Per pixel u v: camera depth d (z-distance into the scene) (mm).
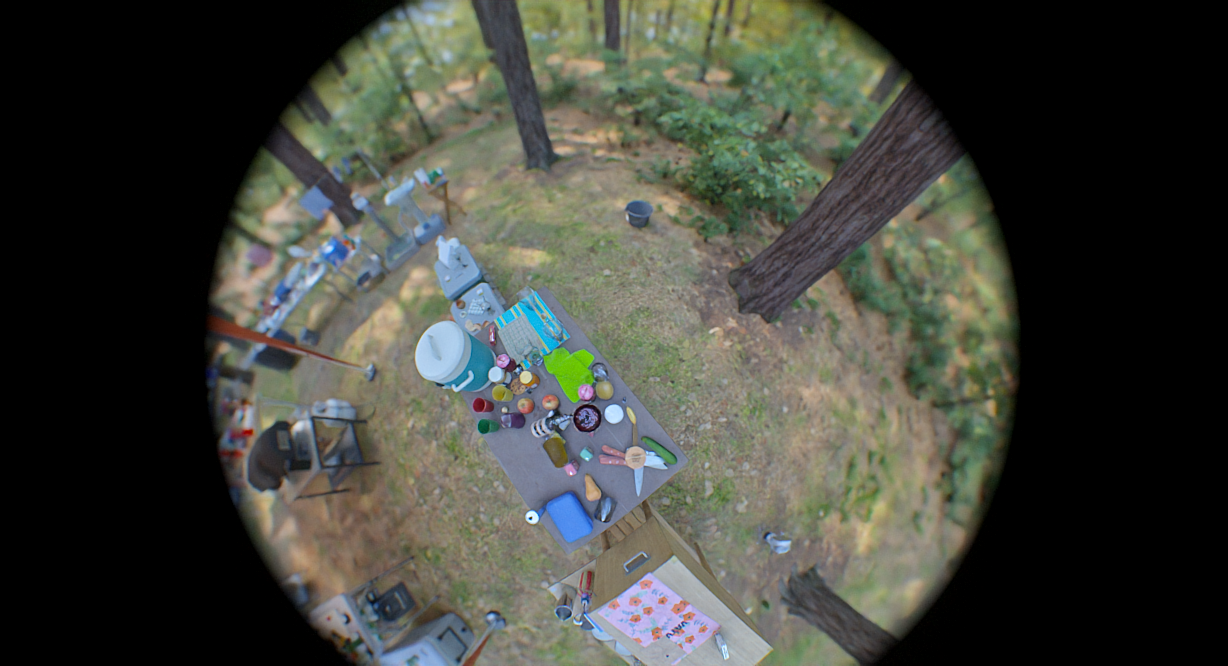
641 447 970
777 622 1101
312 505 1264
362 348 1997
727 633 472
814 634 971
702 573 728
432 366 733
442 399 1838
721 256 2443
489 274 2315
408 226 2726
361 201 1651
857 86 1227
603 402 1036
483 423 933
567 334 1145
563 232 2521
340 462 1318
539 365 1090
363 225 2898
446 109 4825
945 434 1568
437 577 1250
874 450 1636
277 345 803
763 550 1405
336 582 982
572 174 3007
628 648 466
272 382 1739
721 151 1361
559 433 985
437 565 1297
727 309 2193
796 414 1828
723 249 2484
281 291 1315
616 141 3463
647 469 937
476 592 1245
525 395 1040
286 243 2634
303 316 2180
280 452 709
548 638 1122
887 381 1892
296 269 1490
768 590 1250
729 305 2210
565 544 812
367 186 3562
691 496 1614
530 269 2327
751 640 446
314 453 938
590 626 704
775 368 1986
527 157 2866
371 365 1881
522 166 3161
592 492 846
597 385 997
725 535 1483
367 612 644
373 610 667
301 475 853
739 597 1254
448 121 4297
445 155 3652
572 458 949
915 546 1119
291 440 844
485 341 1129
